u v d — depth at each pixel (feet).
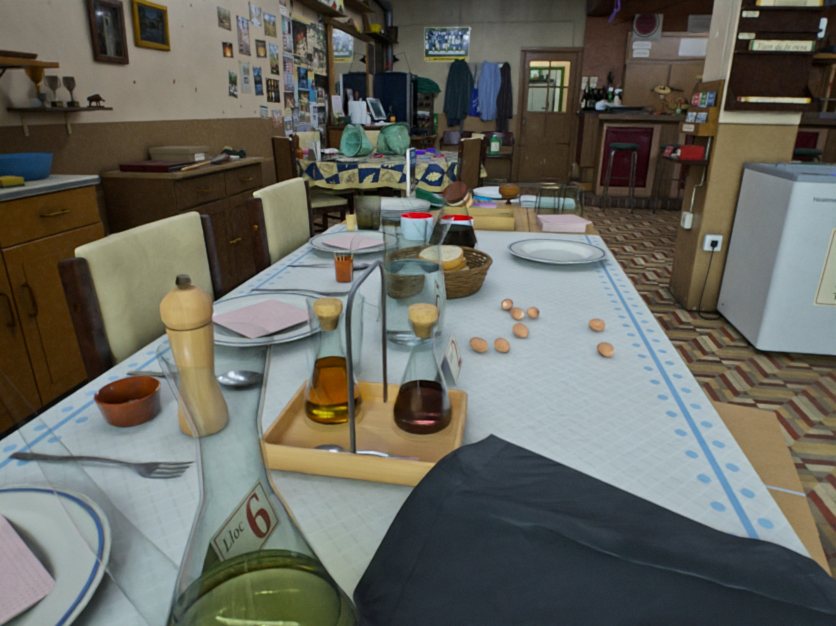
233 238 10.453
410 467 1.648
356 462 1.676
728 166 9.266
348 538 1.476
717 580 1.306
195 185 9.150
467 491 1.604
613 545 1.396
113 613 1.238
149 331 2.809
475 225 5.358
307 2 16.050
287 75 15.606
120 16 8.750
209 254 3.363
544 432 1.975
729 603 1.266
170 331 1.798
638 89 25.509
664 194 21.294
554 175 27.805
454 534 1.483
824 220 7.458
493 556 1.409
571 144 27.086
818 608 1.225
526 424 2.025
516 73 26.460
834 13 23.236
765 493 1.652
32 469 1.736
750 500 1.623
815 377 7.652
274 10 14.479
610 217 19.273
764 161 9.140
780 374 7.740
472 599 1.282
